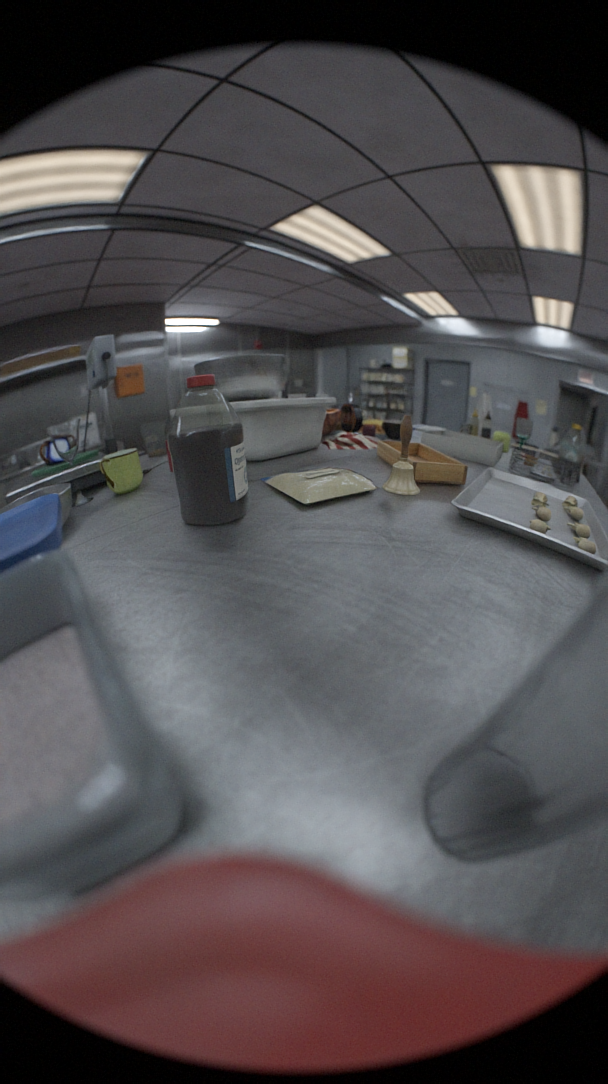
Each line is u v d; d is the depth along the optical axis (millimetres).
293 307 3436
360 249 1753
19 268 695
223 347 4198
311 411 860
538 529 387
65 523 515
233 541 406
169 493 620
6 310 1103
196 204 916
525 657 204
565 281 1094
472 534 410
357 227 1346
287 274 2215
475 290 2139
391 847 102
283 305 3322
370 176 676
